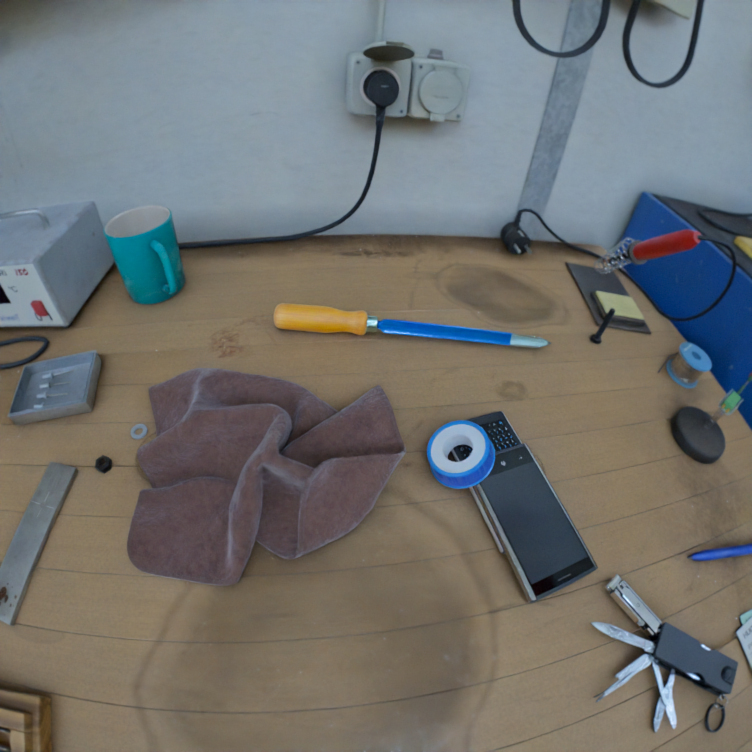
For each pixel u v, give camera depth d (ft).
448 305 1.553
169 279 1.308
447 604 0.811
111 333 1.332
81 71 1.154
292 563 0.858
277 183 1.697
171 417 1.082
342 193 1.778
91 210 1.365
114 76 1.209
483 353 1.379
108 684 0.612
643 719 0.594
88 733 0.526
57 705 0.548
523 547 0.862
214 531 0.880
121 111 1.321
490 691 0.676
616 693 0.648
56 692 0.568
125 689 0.613
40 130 1.274
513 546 0.864
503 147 1.675
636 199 1.922
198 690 0.641
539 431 1.160
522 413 1.205
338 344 1.362
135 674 0.640
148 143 1.449
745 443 1.149
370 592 0.824
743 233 1.664
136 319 1.391
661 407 1.254
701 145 1.658
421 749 0.594
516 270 1.784
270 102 1.424
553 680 0.685
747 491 1.008
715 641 0.695
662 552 0.886
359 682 0.688
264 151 1.576
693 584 0.814
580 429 1.172
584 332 1.509
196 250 1.735
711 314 1.496
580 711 0.630
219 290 1.534
